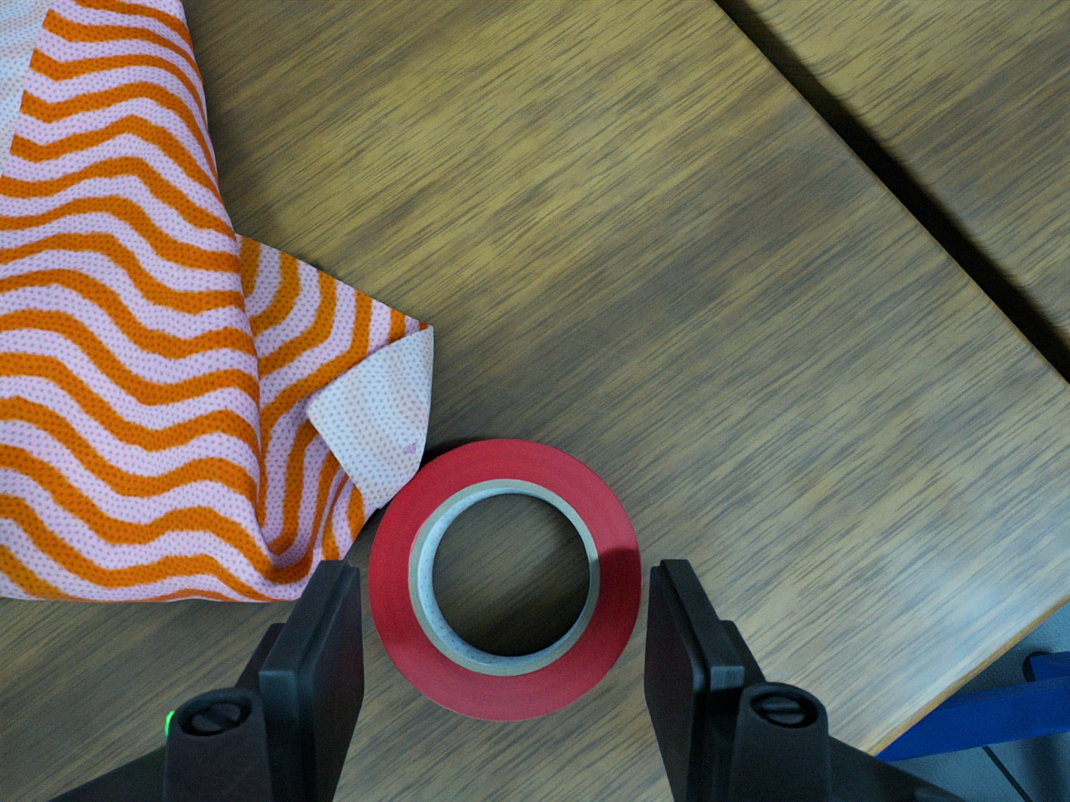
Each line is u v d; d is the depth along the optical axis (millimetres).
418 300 198
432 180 204
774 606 177
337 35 215
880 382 186
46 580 168
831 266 192
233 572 166
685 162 200
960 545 177
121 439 175
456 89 209
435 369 194
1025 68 199
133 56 197
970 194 193
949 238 199
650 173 200
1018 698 610
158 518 172
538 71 208
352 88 211
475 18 213
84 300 176
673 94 204
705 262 195
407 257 200
